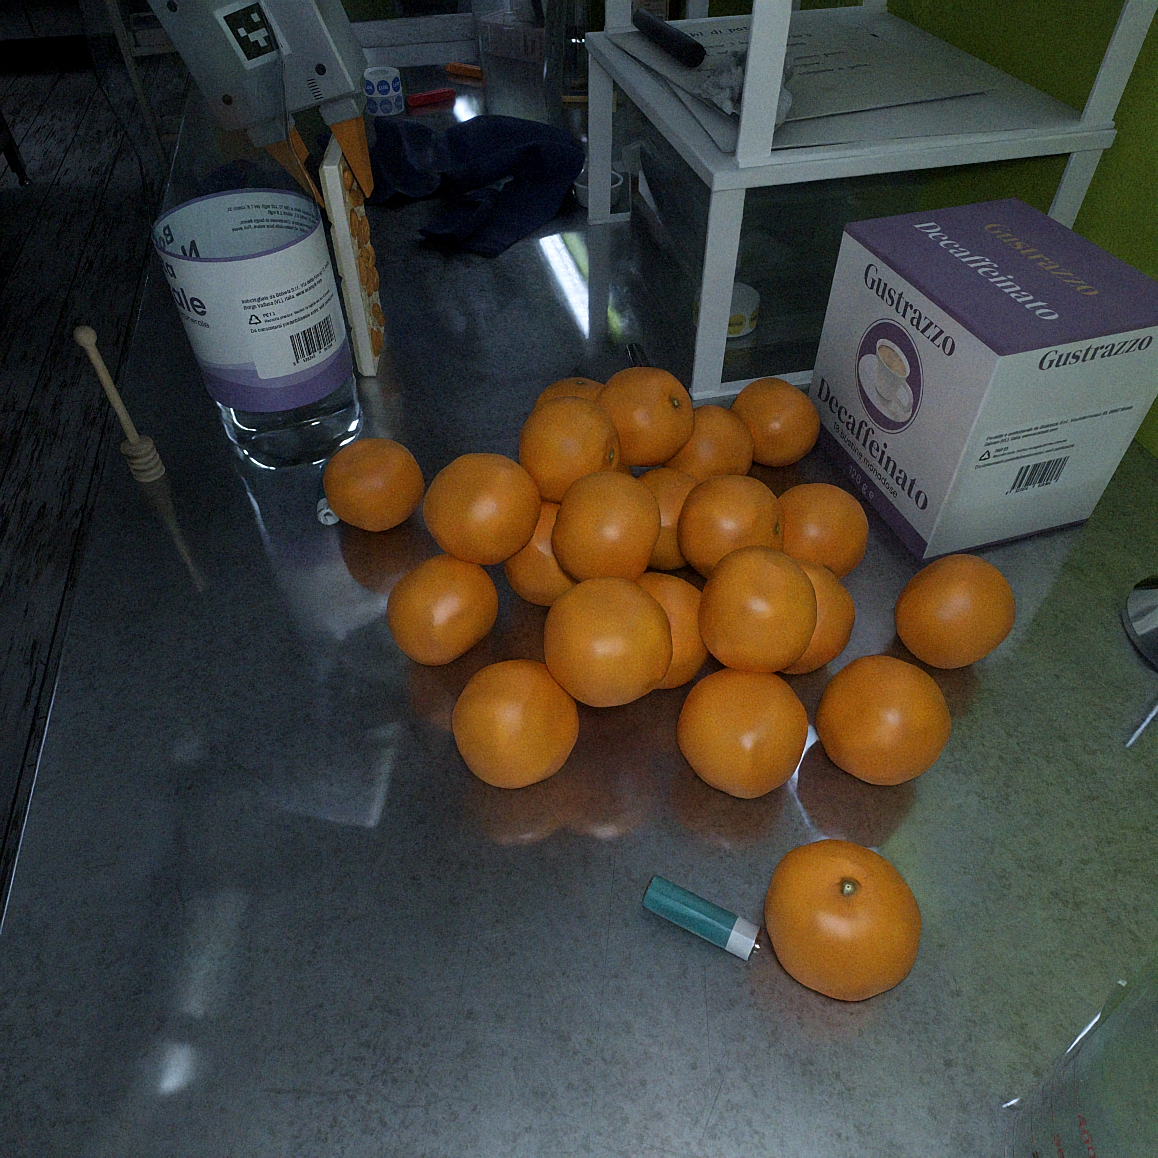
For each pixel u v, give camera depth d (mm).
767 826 400
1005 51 664
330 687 460
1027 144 559
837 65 651
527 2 1189
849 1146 312
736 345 695
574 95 1132
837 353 554
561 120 1066
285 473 587
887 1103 321
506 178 909
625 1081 327
